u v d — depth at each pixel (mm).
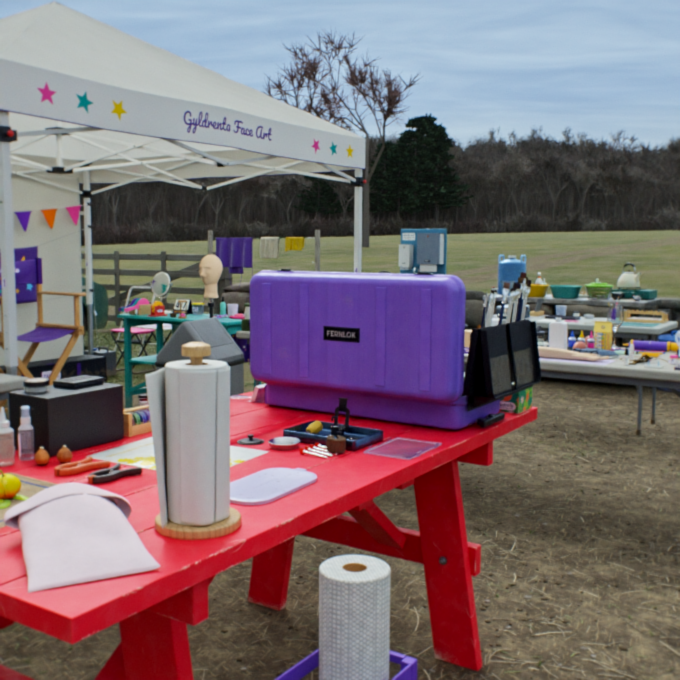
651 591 3047
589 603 2940
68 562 1284
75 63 4292
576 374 3730
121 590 1227
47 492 1458
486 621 2784
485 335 2204
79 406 2056
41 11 5394
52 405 1988
